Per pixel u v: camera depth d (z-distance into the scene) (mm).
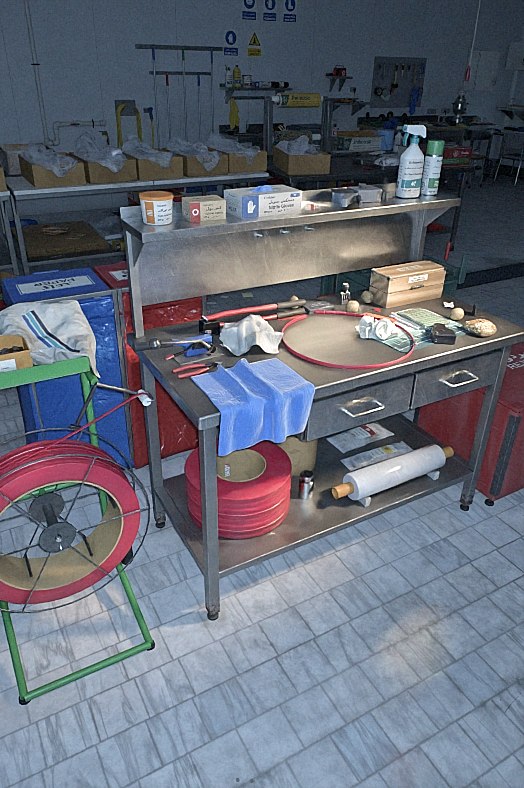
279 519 2181
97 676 1887
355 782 1628
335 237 2321
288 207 2003
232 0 7256
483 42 9352
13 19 6272
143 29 6917
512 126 10221
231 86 7545
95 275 2588
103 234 5552
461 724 1778
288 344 2034
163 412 2825
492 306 4849
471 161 9560
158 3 6875
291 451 2400
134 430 2709
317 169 5206
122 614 2098
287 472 2176
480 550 2415
